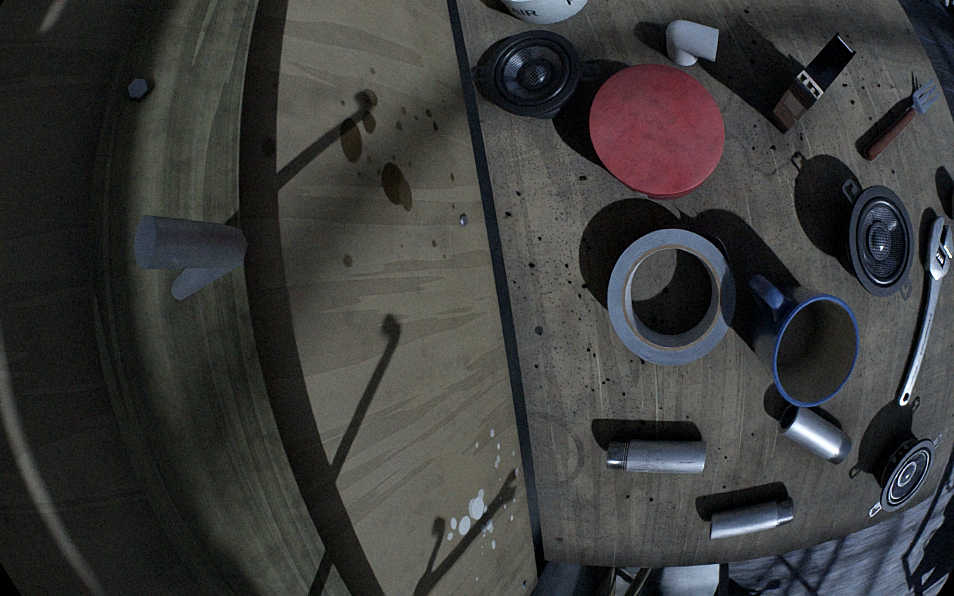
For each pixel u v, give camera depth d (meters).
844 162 0.193
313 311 0.179
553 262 0.355
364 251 0.217
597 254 0.333
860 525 0.164
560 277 0.353
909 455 0.116
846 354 0.160
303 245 0.178
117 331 0.074
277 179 0.165
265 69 0.154
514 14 0.329
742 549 0.258
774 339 0.187
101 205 0.069
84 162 0.070
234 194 0.122
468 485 0.276
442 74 0.325
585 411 0.352
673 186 0.236
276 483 0.118
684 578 0.808
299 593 0.106
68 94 0.053
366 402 0.201
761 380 0.260
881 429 0.173
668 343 0.277
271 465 0.119
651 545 0.318
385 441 0.208
